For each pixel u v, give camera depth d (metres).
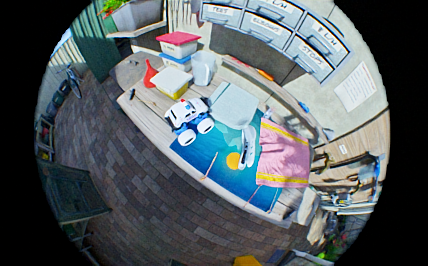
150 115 0.389
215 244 0.763
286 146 0.395
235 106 0.441
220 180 0.337
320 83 0.161
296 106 0.357
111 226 0.574
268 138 0.419
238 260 0.609
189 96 0.448
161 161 1.059
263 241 0.793
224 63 0.489
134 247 0.540
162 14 0.328
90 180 0.677
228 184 0.334
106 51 0.973
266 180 0.347
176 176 1.026
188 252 0.674
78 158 0.757
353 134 0.193
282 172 0.369
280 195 0.334
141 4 0.166
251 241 0.796
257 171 0.361
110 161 0.923
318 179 0.591
